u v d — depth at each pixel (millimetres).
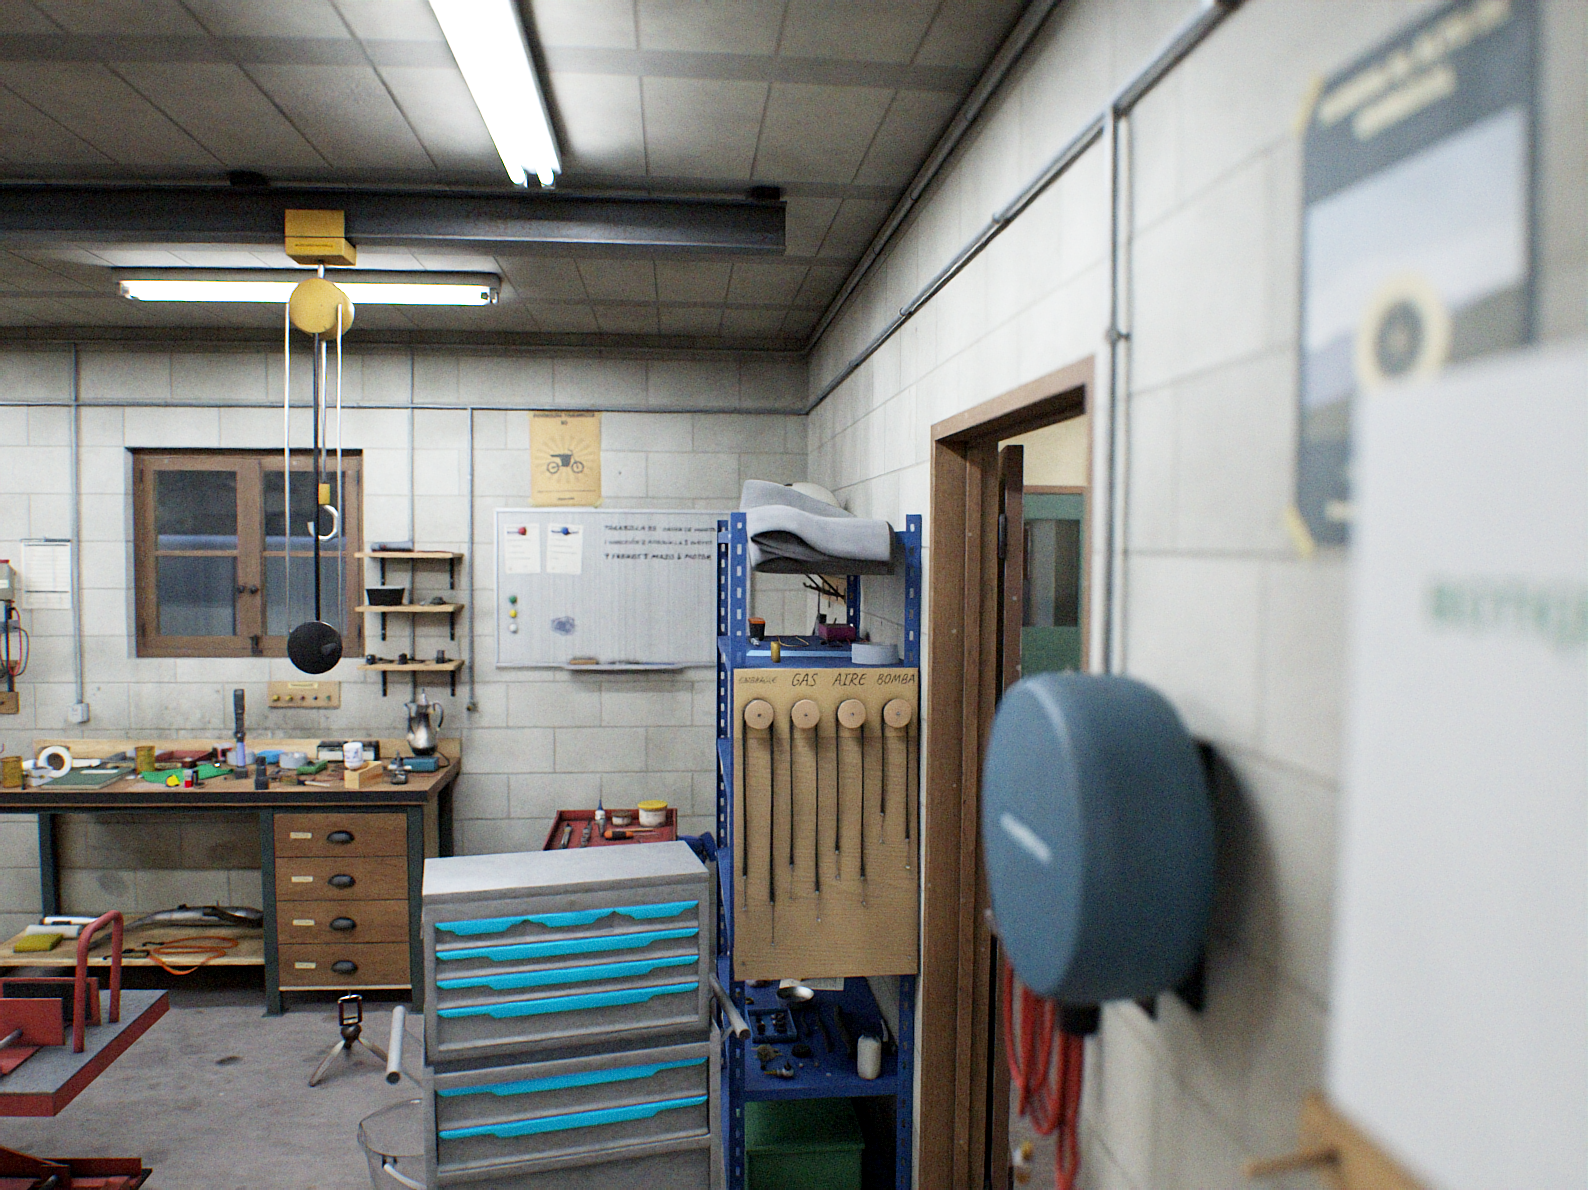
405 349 4603
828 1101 2906
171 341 4472
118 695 4535
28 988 2703
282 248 3274
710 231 2754
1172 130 1258
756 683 2528
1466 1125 568
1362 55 895
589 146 2436
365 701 4654
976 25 1841
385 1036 3930
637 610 4751
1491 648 559
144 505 4577
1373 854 657
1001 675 2543
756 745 2534
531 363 4665
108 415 4477
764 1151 2669
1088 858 1038
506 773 4736
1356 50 904
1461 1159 571
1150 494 1328
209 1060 3697
